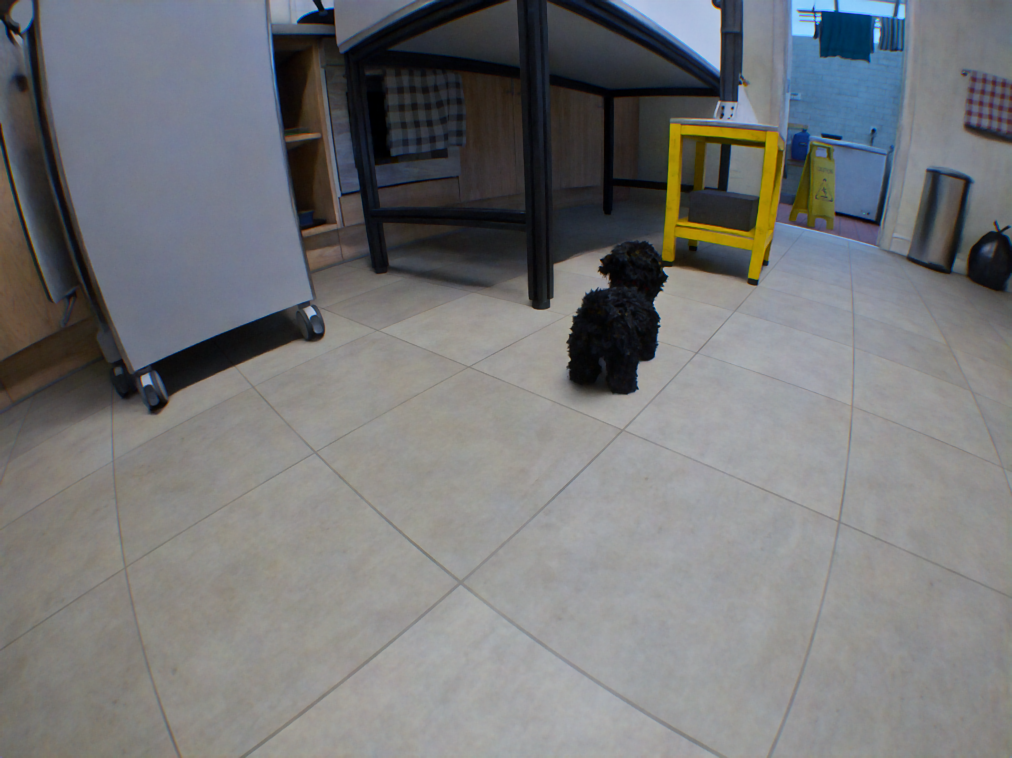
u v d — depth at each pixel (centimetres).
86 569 33.5
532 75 65.3
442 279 119.5
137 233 52.4
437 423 58.0
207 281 65.6
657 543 38.9
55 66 29.2
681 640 30.0
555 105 196.7
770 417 55.3
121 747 18.9
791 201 394.3
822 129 363.0
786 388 61.8
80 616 28.2
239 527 41.6
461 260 138.8
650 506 43.2
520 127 185.2
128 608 30.5
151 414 63.7
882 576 31.1
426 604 34.4
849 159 320.2
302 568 37.3
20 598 27.7
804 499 41.5
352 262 151.8
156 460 51.9
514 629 32.2
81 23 28.5
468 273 123.5
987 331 86.9
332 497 46.0
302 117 124.3
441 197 168.3
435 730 24.9
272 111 60.6
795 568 34.1
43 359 77.3
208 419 61.3
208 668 27.0
